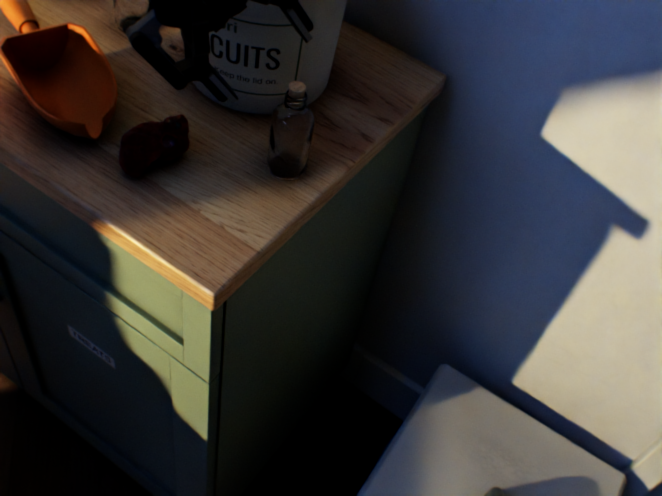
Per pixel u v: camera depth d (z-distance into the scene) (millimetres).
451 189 984
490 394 1113
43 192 716
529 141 866
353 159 740
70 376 1066
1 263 928
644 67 735
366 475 1317
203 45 554
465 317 1127
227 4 547
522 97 836
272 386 985
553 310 1009
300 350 1010
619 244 880
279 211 682
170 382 848
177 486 1057
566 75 789
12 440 1265
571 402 1102
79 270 786
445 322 1162
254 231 662
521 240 966
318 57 730
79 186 665
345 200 817
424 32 860
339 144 751
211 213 668
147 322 761
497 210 959
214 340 707
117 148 702
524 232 955
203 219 662
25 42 716
